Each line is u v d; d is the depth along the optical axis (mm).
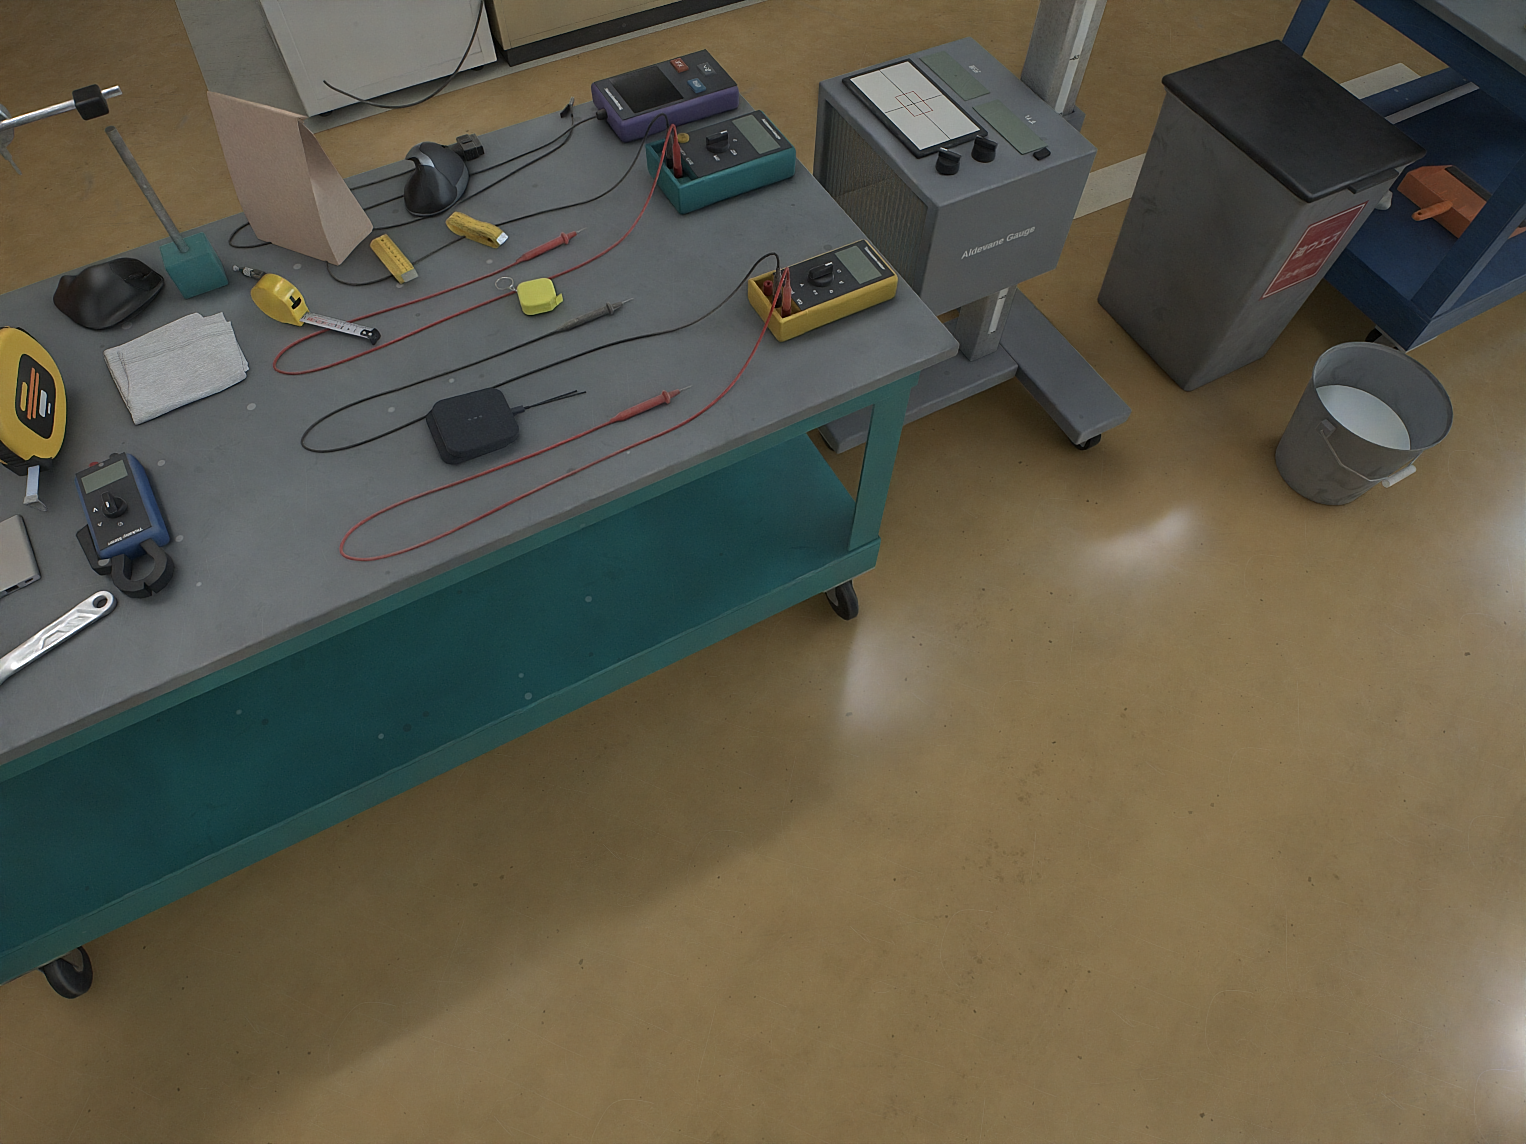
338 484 1098
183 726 1462
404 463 1114
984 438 2074
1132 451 2066
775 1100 1432
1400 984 1526
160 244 1295
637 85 1427
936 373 1992
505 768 1684
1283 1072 1459
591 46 2782
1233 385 2169
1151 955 1546
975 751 1718
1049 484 2017
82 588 1023
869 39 2830
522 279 1269
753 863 1611
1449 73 2434
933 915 1573
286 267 1275
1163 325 2116
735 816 1650
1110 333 2241
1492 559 1947
